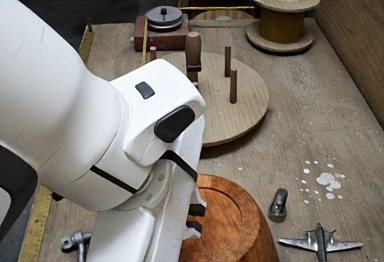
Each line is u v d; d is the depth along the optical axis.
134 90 0.297
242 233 0.493
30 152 0.228
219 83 0.896
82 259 0.613
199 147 0.404
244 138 0.837
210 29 1.201
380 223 0.669
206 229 0.504
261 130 0.855
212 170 0.771
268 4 1.001
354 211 0.690
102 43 1.148
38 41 0.212
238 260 0.466
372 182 0.740
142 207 0.317
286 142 0.826
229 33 1.180
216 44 1.132
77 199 0.279
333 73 1.017
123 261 0.296
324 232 0.660
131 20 3.227
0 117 0.205
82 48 1.127
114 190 0.276
